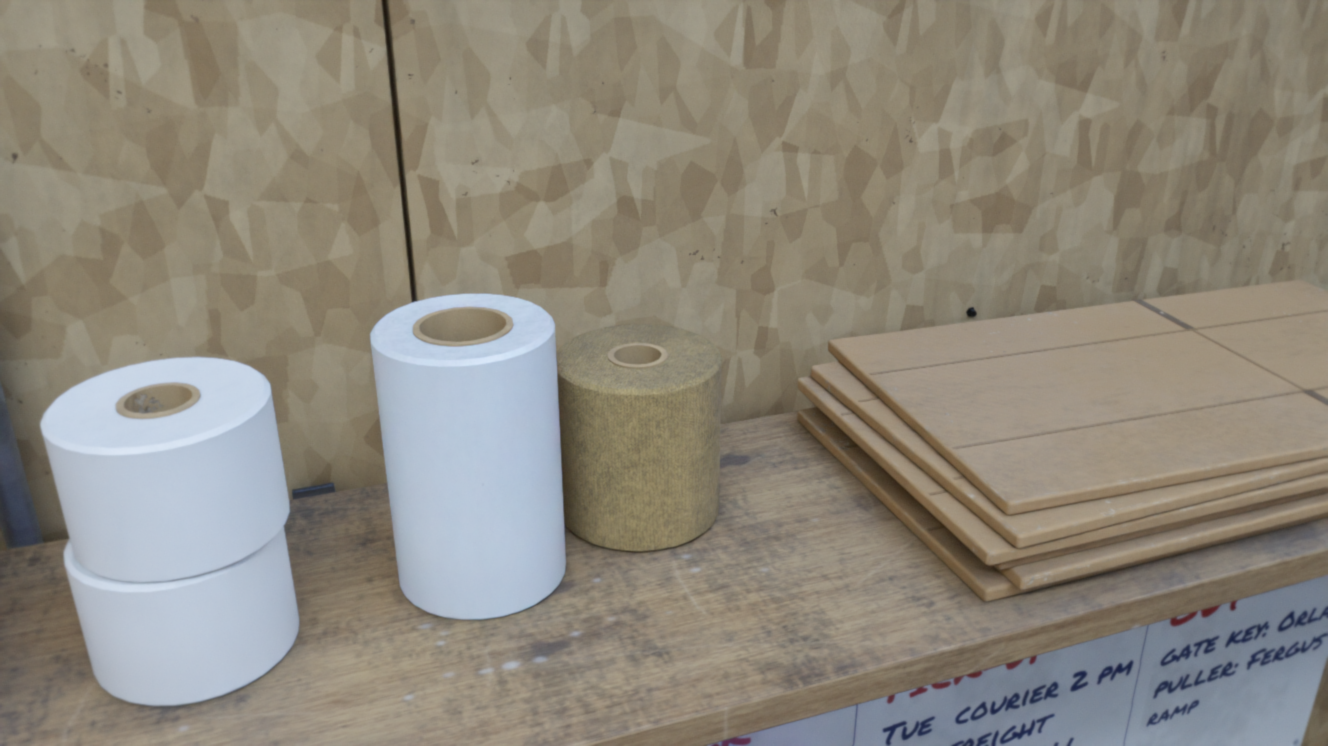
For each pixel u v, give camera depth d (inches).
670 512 22.34
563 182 26.00
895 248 29.93
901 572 22.03
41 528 24.89
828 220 28.87
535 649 19.93
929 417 23.80
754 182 27.71
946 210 30.02
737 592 21.44
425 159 24.69
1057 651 38.21
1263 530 23.14
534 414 19.58
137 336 24.02
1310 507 23.03
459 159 24.96
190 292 24.05
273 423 18.60
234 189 23.55
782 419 27.85
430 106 24.29
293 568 22.14
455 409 18.82
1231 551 22.66
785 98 27.13
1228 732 43.80
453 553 20.00
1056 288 32.41
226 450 17.39
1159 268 33.51
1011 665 37.65
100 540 17.35
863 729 36.33
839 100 27.65
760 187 27.82
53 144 22.04
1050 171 30.72
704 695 18.86
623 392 21.16
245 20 22.37
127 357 24.11
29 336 23.26
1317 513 23.17
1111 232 32.31
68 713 18.43
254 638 18.86
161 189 23.05
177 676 18.30
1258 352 26.83
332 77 23.36
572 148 25.76
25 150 21.90
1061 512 21.03
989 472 21.73
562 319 27.35
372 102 23.84
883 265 30.00
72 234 22.79
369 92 23.74
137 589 17.59
